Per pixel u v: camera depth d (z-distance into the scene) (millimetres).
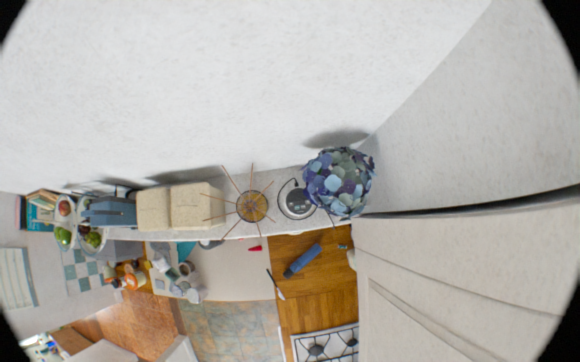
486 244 96
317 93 212
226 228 524
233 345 1514
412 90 203
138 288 838
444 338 117
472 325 82
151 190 414
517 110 61
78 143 180
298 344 780
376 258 348
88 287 614
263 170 561
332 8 96
